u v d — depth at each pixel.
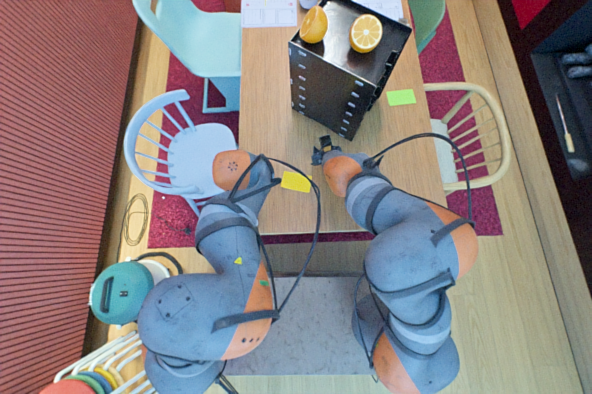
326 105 0.989
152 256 1.730
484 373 1.528
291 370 1.017
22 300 1.112
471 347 1.565
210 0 2.314
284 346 1.040
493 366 1.537
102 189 1.591
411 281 0.437
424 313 0.501
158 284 0.411
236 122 1.976
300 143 1.123
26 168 1.149
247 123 1.152
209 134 1.458
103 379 1.088
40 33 1.236
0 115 1.059
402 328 0.565
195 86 2.071
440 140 1.432
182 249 1.740
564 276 1.580
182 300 0.381
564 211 1.474
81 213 1.439
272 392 1.513
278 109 1.169
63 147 1.335
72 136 1.392
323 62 0.796
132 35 1.947
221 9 2.283
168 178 1.865
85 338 1.427
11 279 1.073
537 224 1.747
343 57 0.809
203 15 1.648
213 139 1.450
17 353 1.085
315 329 1.055
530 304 1.626
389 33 0.832
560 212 1.590
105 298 1.285
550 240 1.660
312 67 0.846
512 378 1.520
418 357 0.576
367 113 1.159
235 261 0.481
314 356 1.029
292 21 1.303
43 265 1.209
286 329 1.056
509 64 1.925
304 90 0.988
